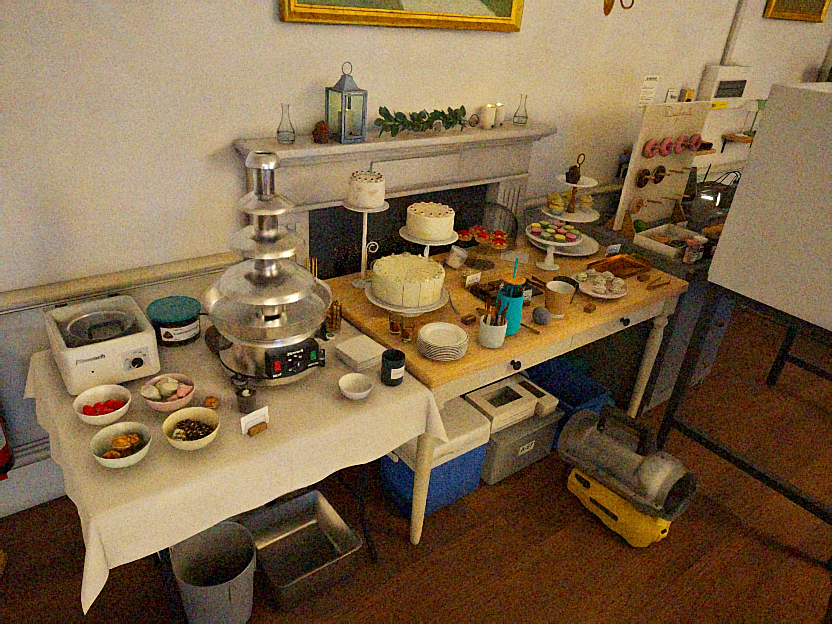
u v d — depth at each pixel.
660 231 2.915
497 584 2.061
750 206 2.141
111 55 1.777
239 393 1.606
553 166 3.206
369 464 2.532
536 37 2.749
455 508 2.352
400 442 1.771
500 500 2.407
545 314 2.089
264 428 1.552
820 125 1.914
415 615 1.935
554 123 3.068
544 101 2.957
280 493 1.563
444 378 1.809
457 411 2.346
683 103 2.761
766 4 3.788
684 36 3.416
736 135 4.105
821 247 1.989
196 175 2.079
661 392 2.955
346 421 1.616
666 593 2.081
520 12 2.576
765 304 2.191
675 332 2.748
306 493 2.162
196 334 1.899
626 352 2.955
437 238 2.224
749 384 3.320
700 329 2.418
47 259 1.907
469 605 1.981
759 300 2.195
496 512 2.350
